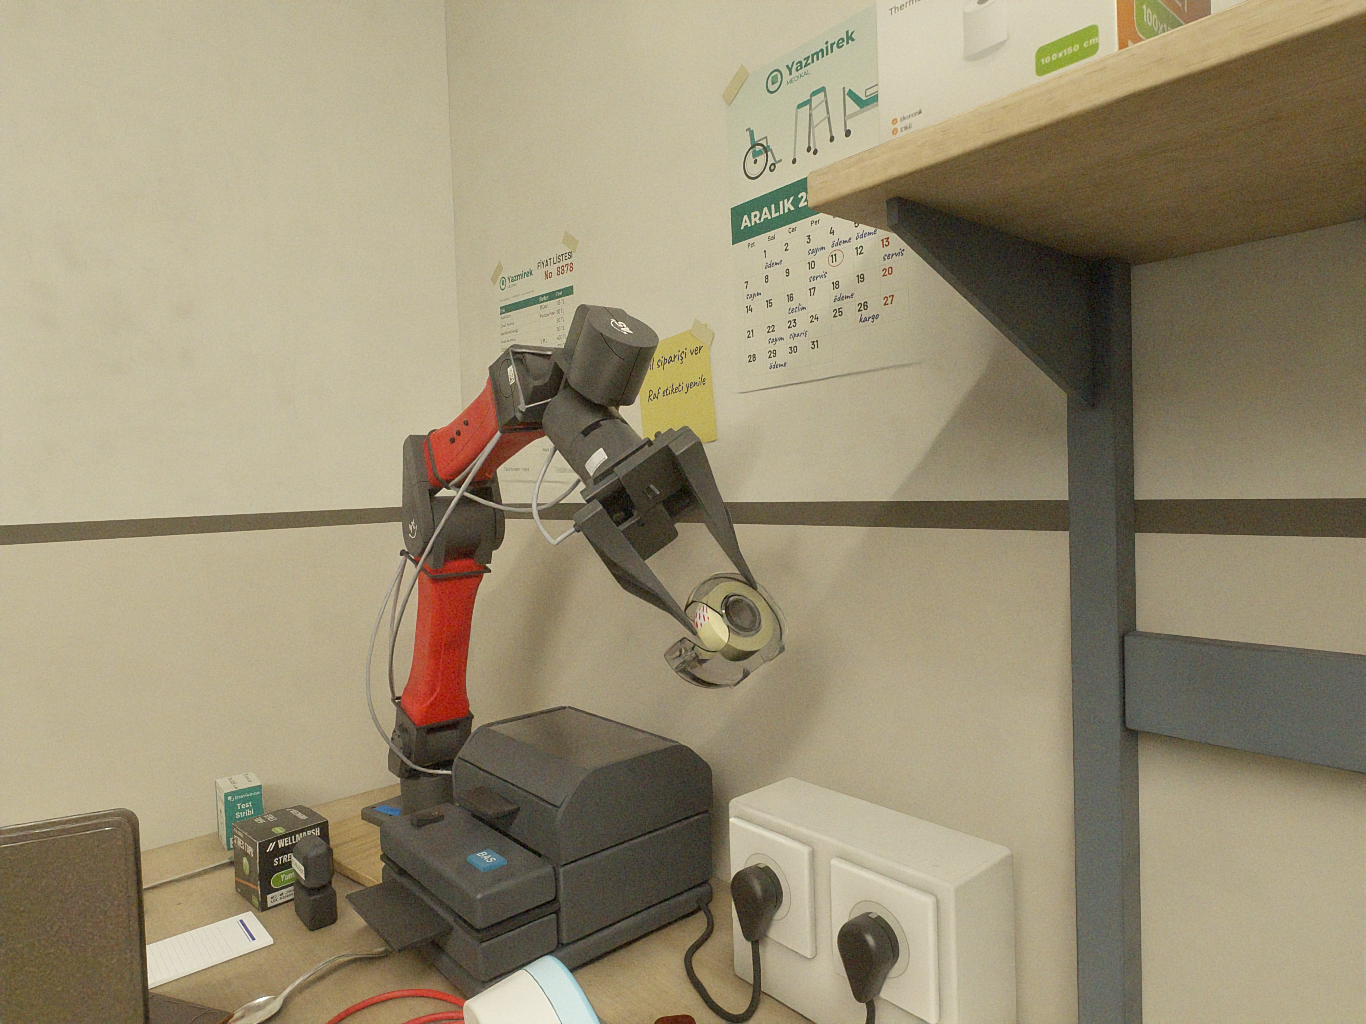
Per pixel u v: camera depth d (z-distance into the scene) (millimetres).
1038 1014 621
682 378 887
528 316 1116
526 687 1171
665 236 899
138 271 1004
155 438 1016
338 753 1159
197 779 1047
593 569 1032
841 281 724
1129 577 529
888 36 398
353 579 1171
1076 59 334
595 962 726
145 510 1010
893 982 563
